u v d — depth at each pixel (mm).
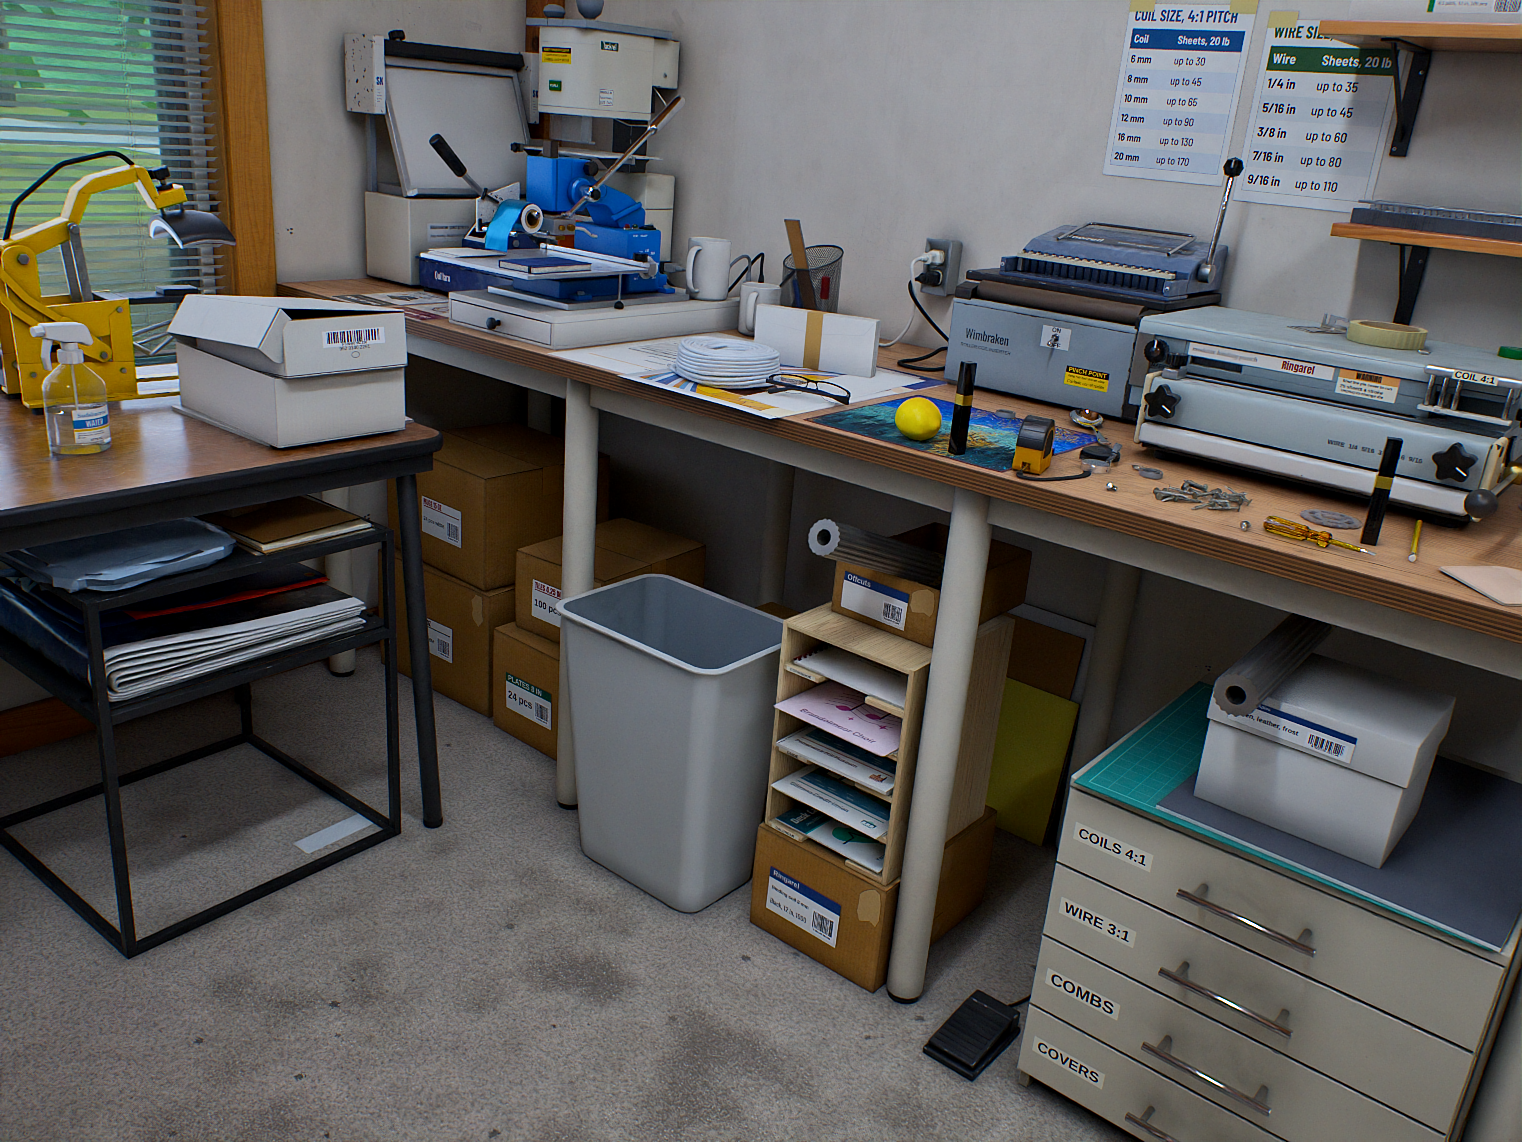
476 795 2509
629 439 3149
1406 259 1940
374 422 2073
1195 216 2132
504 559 2749
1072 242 2150
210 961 1982
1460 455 1497
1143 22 2115
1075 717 2438
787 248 2701
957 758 1877
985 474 1641
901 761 1897
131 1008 1870
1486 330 1892
